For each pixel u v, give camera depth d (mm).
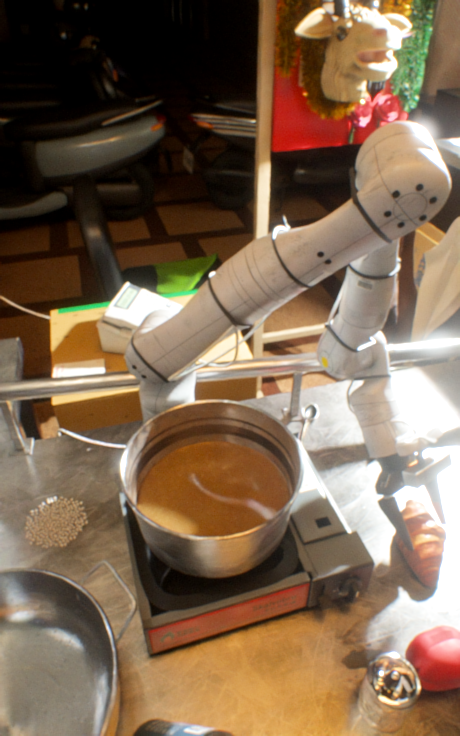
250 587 715
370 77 1355
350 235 592
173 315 739
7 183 4266
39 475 985
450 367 1234
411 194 547
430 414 1107
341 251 610
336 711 671
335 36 1411
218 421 832
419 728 655
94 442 1045
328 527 783
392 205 558
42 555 852
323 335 817
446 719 663
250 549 665
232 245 3677
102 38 5032
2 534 884
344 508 920
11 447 1039
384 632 749
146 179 3834
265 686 695
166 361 768
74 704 678
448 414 1107
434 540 819
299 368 1012
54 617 753
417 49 1594
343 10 1391
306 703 678
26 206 3584
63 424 1218
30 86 4506
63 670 711
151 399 853
